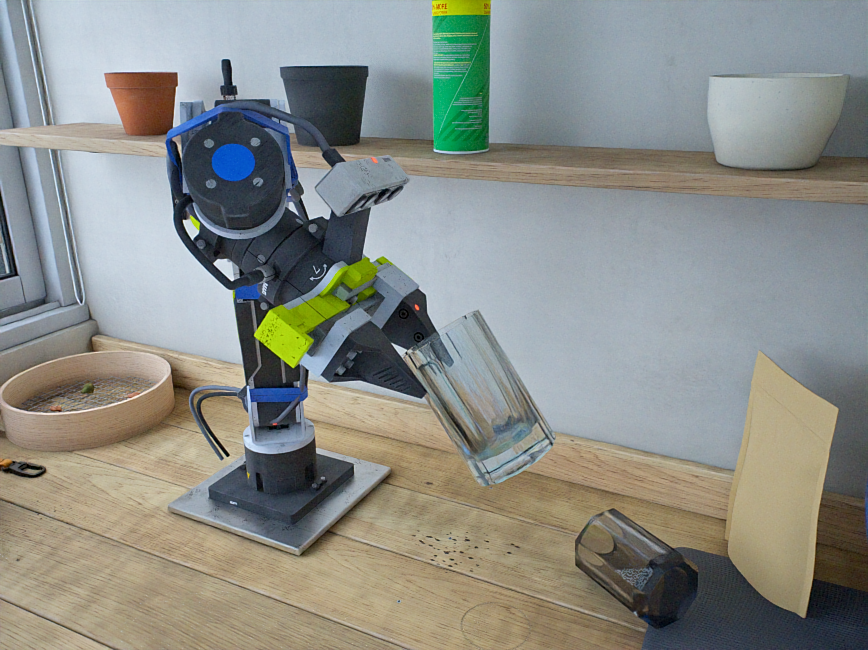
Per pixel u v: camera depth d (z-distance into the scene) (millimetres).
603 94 926
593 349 1031
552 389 1078
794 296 896
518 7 941
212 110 511
